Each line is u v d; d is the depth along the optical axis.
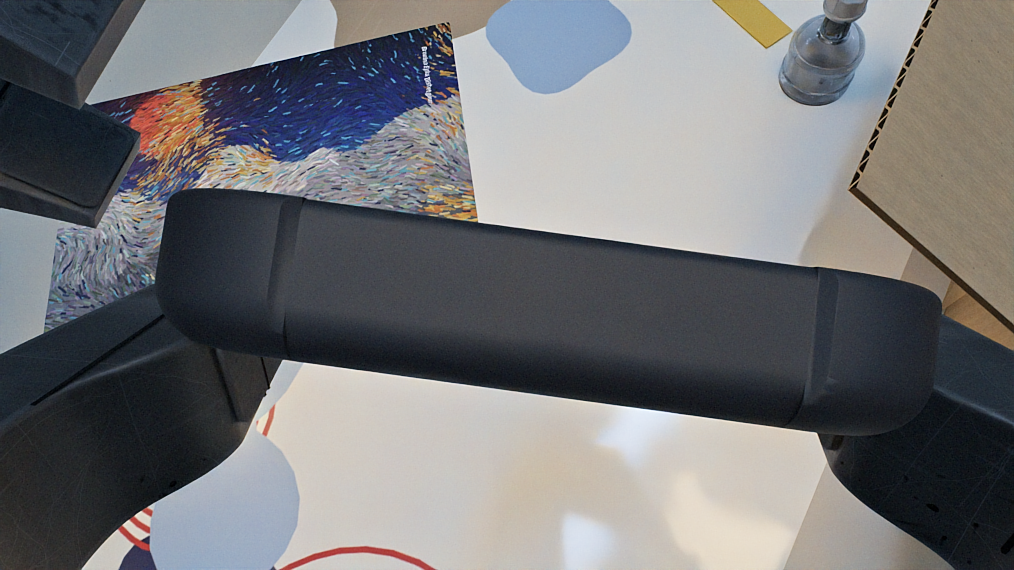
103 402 0.076
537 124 0.431
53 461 0.074
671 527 0.333
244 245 0.057
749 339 0.057
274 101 0.471
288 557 0.356
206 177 0.455
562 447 0.355
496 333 0.057
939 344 0.082
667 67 0.431
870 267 0.364
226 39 0.501
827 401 0.056
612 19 0.452
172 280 0.060
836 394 0.056
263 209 0.057
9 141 0.109
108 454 0.079
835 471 0.090
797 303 0.057
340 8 0.494
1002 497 0.073
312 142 0.452
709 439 0.345
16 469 0.069
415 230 0.057
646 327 0.057
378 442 0.371
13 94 0.110
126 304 0.088
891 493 0.083
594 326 0.057
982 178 0.196
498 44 0.459
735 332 0.057
